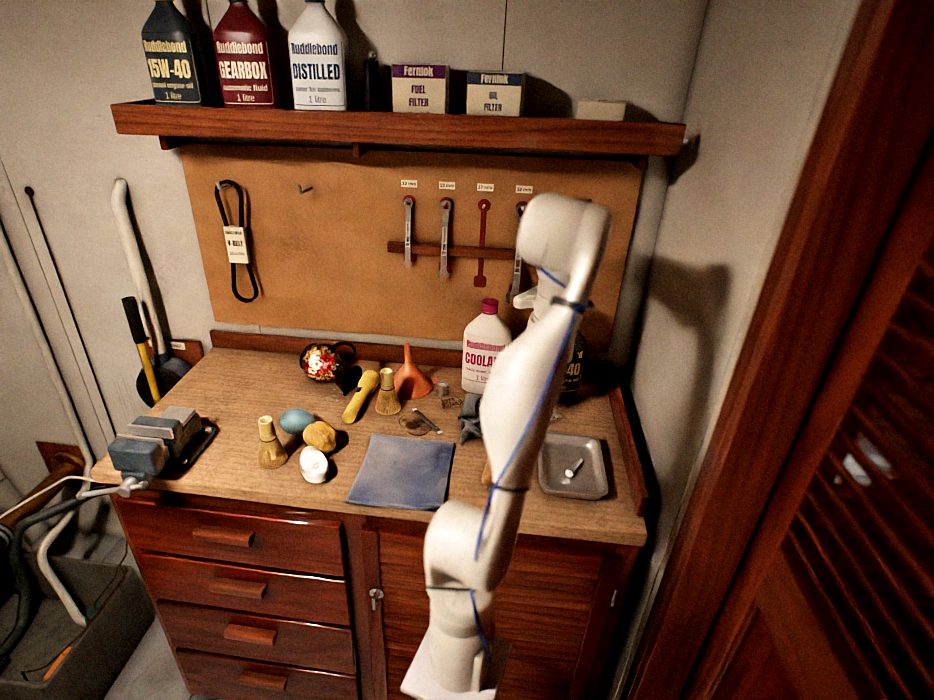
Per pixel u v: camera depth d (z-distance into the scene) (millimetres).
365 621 1256
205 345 1558
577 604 1105
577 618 1130
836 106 558
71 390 1719
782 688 738
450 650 768
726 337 810
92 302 1537
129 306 1370
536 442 667
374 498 1033
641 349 1293
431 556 693
